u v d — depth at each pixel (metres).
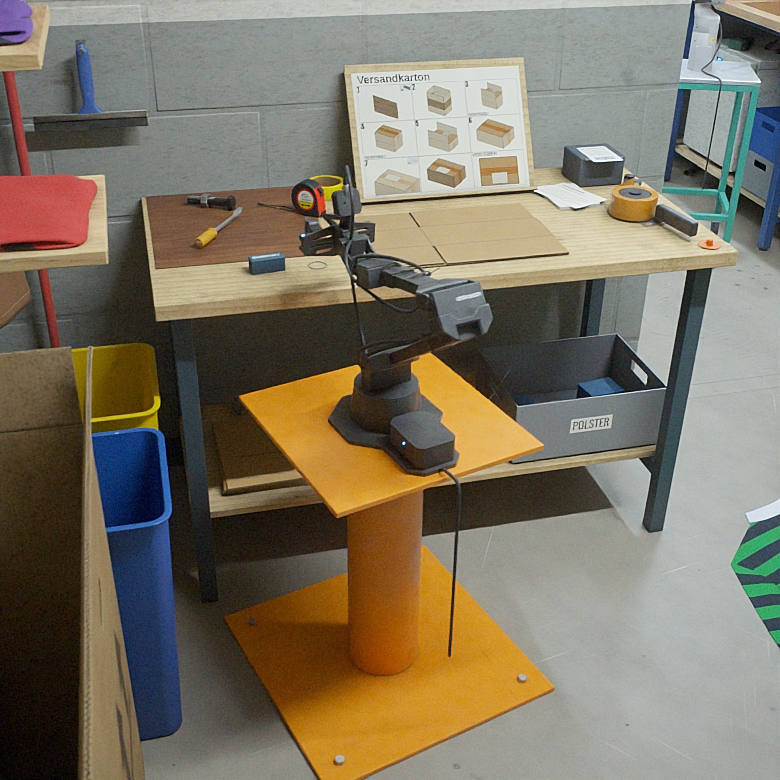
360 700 2.135
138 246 2.528
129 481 2.059
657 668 2.241
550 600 2.423
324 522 2.667
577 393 2.747
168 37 2.301
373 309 2.780
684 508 2.740
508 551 2.576
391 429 1.842
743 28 4.882
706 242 2.240
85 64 2.244
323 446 1.867
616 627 2.348
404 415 1.861
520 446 1.876
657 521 2.632
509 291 2.858
